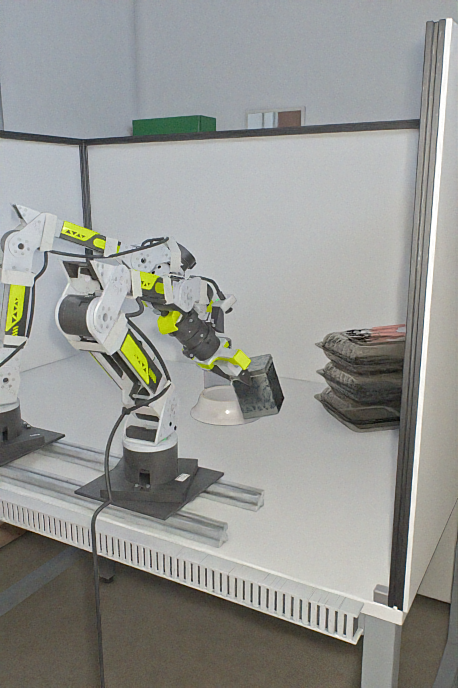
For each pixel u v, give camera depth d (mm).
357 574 885
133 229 1993
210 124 2789
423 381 729
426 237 693
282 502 1092
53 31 2513
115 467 1113
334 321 1725
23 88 2417
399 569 799
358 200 1622
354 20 2443
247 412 1239
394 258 1608
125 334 918
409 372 736
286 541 970
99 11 2723
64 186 1972
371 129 1549
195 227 1879
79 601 2229
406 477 765
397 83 2414
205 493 1102
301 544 961
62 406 1593
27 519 1094
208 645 2009
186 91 2870
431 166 675
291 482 1168
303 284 1747
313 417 1508
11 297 1195
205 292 1140
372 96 2470
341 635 823
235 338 1892
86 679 1870
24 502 1102
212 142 1792
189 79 2849
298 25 2555
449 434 938
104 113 2824
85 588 2303
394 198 1576
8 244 1177
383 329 1464
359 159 1599
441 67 650
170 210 1910
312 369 1788
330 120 2571
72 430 1430
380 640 841
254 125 2725
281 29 2593
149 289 957
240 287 1847
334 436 1389
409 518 774
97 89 2767
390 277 1623
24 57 2404
